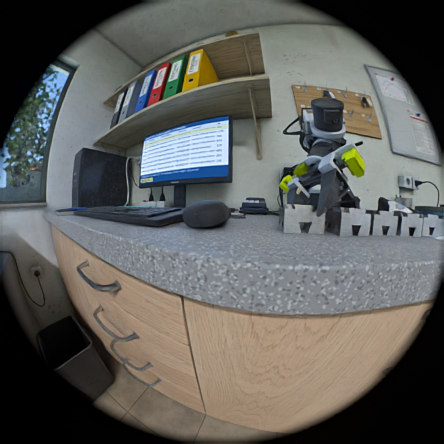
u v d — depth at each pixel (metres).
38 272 0.369
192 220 0.183
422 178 0.316
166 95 0.471
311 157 0.184
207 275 0.094
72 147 0.583
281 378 0.121
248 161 0.681
